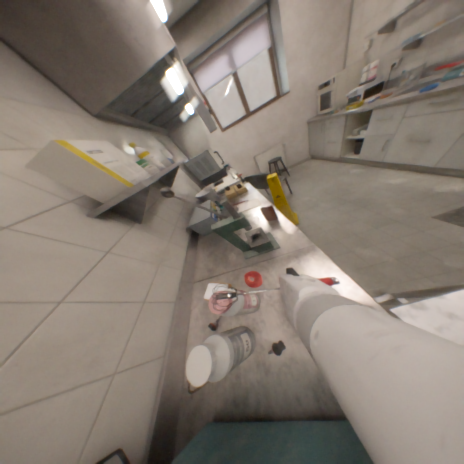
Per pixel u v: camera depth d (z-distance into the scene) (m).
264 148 2.624
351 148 2.142
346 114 1.711
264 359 0.346
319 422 0.240
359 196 1.580
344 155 2.213
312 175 2.420
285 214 1.584
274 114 2.199
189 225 0.848
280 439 0.225
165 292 0.517
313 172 2.485
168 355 0.395
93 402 0.255
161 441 0.291
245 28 1.591
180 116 1.805
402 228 1.122
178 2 1.232
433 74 1.301
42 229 0.332
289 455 0.197
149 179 0.426
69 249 0.353
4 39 0.558
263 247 0.564
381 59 1.544
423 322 0.324
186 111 1.750
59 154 0.306
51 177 0.346
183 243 0.805
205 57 1.702
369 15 1.432
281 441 0.221
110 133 0.825
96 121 0.775
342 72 1.677
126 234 0.519
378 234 1.171
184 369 0.408
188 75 1.699
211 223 0.861
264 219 0.797
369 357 0.053
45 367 0.236
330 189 1.908
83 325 0.299
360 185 1.706
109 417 0.260
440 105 1.062
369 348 0.055
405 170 1.565
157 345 0.395
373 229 1.222
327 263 0.454
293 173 2.828
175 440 0.309
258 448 0.217
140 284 0.455
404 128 1.327
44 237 0.327
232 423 0.282
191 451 0.238
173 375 0.378
